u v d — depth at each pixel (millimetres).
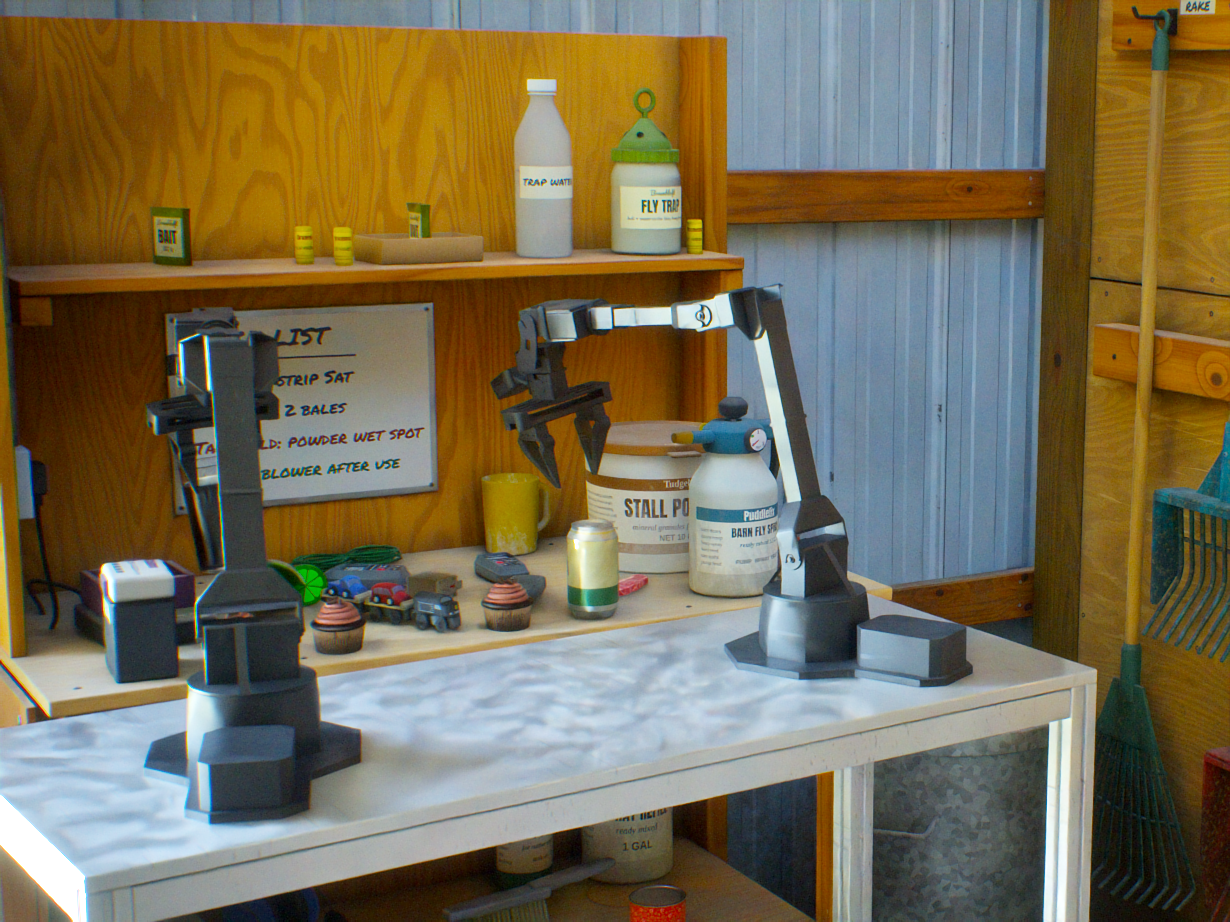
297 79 2951
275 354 2229
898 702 2370
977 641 2636
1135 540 3617
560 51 3158
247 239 2949
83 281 2636
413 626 2736
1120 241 3712
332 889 3178
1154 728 3755
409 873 3243
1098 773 3903
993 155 3855
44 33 2761
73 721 2247
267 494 3018
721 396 3303
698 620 2714
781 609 2497
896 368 3819
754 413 3670
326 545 3085
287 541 3052
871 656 2471
